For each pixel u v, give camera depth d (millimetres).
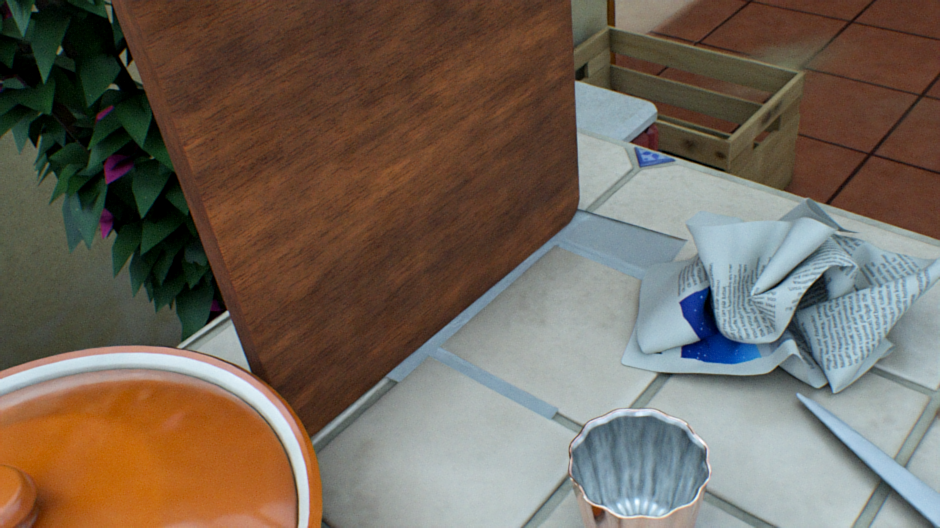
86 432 363
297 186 387
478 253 503
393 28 395
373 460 439
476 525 405
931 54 2357
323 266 416
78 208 764
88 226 763
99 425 366
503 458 432
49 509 332
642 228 554
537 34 472
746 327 449
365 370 466
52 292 1299
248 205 371
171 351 415
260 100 357
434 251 473
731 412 439
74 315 1339
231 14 333
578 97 1647
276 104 363
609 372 466
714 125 2206
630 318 495
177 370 413
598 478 393
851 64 2360
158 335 1468
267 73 354
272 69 356
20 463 352
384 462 437
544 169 522
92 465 348
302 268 406
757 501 400
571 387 461
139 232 831
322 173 395
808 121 2178
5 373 416
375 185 422
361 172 412
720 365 455
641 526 347
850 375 437
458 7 421
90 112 672
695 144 1727
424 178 446
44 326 1308
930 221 1852
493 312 510
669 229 550
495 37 448
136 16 307
